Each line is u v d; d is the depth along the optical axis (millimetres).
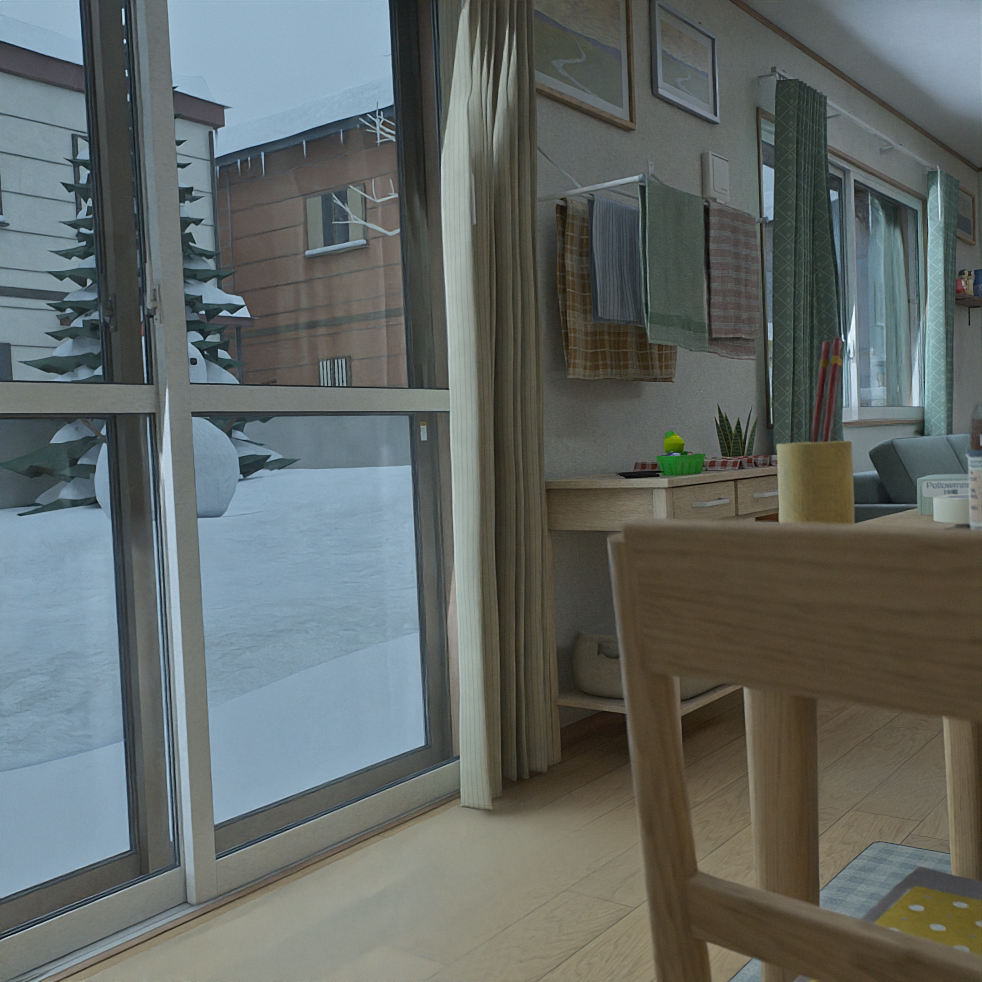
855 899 1931
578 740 3021
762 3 3977
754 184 4038
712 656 564
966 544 462
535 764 2698
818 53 4531
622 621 598
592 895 2005
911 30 4322
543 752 2689
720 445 3486
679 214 2797
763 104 4112
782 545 523
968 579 465
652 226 2674
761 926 581
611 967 1730
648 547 579
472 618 2430
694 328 2858
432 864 2188
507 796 2587
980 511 888
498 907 1971
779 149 3977
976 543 459
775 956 579
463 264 2424
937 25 4283
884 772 2645
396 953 1811
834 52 4529
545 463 2921
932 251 5498
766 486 3058
